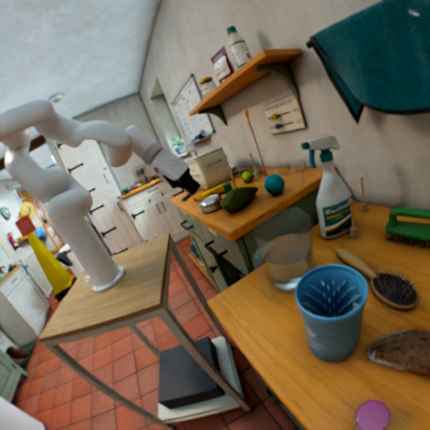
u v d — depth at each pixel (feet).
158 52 4.576
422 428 0.326
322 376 0.744
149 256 2.172
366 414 0.436
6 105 3.572
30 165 1.448
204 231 2.663
